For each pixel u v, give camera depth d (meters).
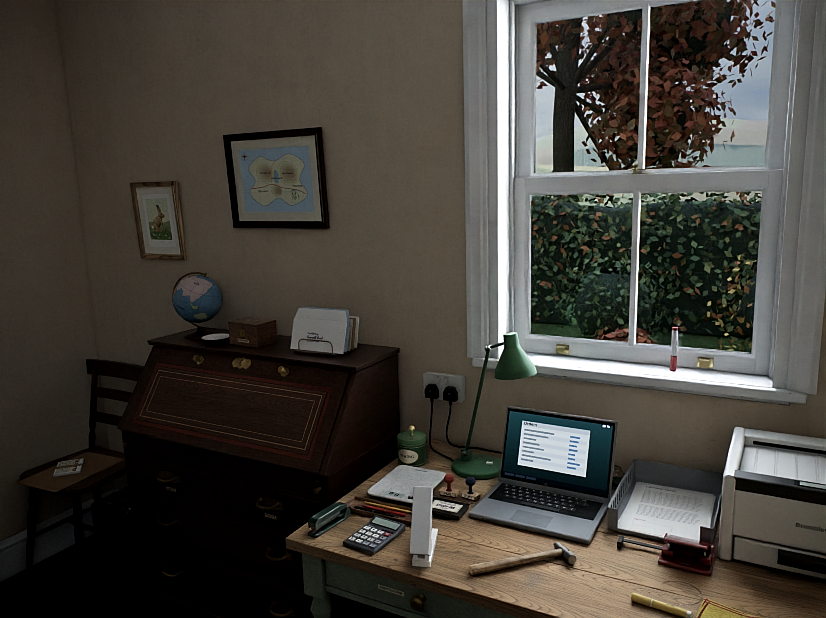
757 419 1.891
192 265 2.861
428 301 2.336
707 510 1.817
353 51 2.304
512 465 1.999
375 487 1.987
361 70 2.302
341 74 2.343
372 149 2.336
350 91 2.337
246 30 2.506
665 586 1.496
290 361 2.289
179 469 2.409
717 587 1.487
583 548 1.660
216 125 2.659
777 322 1.823
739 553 1.566
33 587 2.869
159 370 2.548
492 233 2.176
